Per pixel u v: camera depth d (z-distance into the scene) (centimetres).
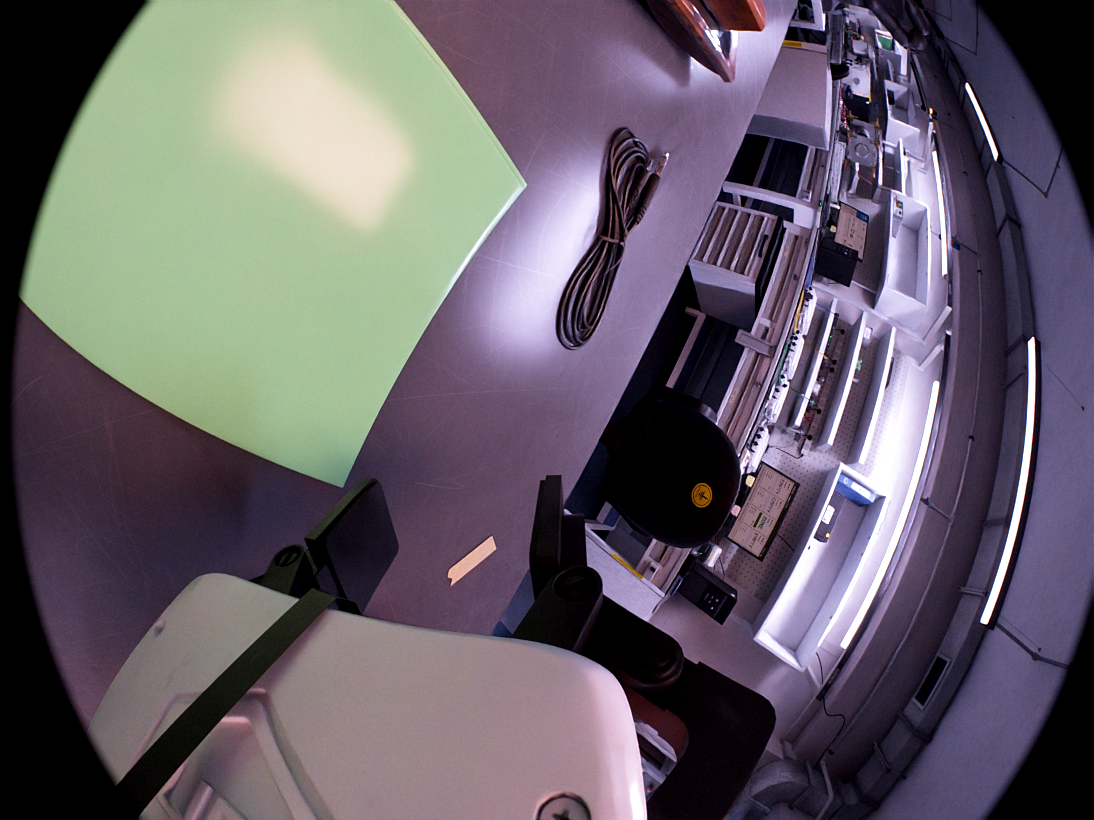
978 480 104.7
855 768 96.1
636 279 27.4
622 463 127.1
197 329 6.7
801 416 190.4
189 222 5.1
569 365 25.2
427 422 17.8
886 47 169.6
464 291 16.4
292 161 7.3
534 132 14.9
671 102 21.1
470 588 26.9
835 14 165.7
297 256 9.0
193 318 6.5
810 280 198.7
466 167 12.5
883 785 61.8
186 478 8.0
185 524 8.1
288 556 7.1
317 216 9.0
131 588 5.1
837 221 197.7
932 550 120.4
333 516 8.6
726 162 32.0
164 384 6.0
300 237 8.8
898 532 119.6
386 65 7.8
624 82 17.1
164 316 5.4
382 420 15.6
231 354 8.2
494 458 23.1
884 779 63.9
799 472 201.0
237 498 10.4
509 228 16.7
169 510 7.3
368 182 9.9
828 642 156.5
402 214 11.5
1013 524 43.6
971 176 109.2
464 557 24.6
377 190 10.3
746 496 197.4
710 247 188.2
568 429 28.5
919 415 156.5
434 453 19.0
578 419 29.0
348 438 13.5
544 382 23.9
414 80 8.9
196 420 7.5
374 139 9.2
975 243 116.3
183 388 6.8
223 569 10.1
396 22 6.9
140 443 5.8
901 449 161.8
